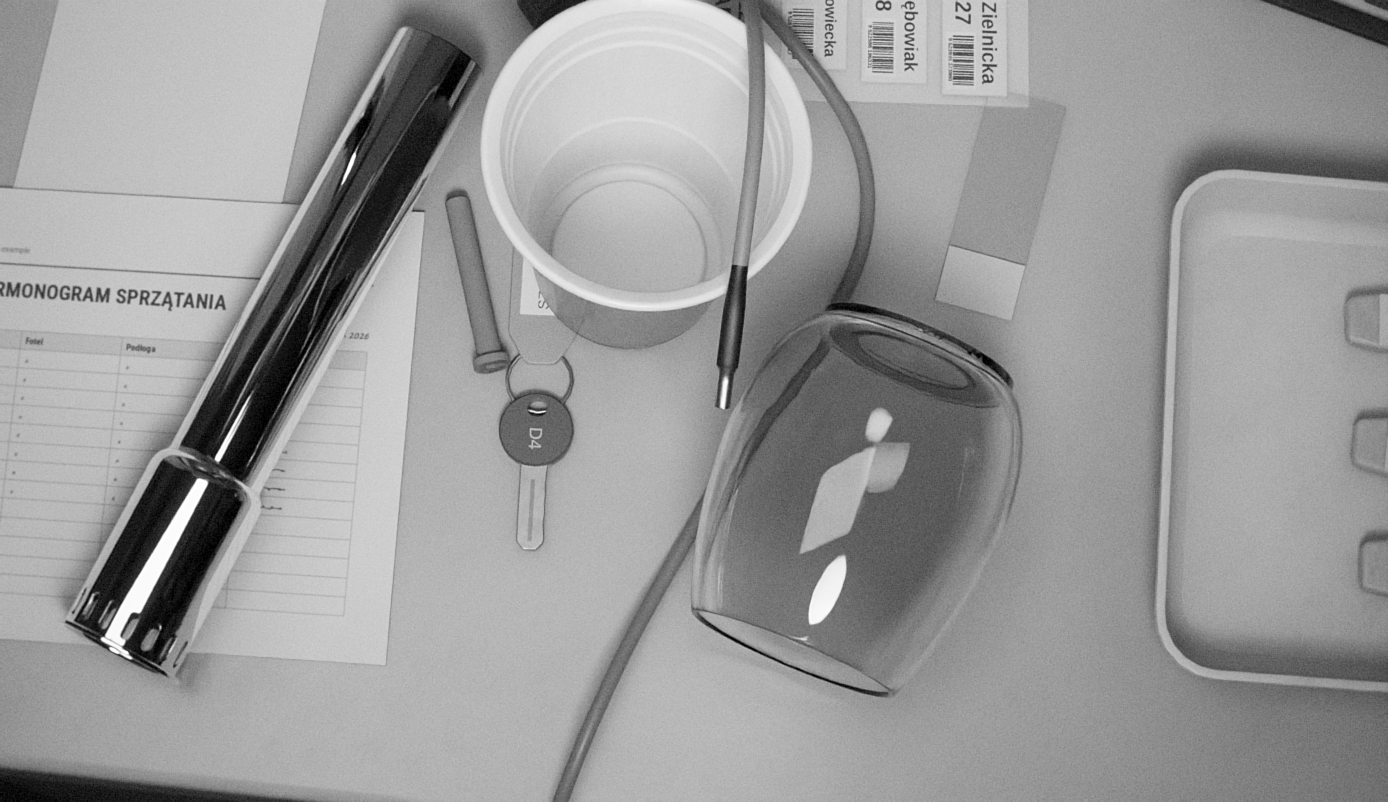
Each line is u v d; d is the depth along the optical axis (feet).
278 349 2.752
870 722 2.793
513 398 2.854
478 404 2.861
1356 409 2.871
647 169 2.912
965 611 2.820
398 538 2.828
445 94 2.835
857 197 2.920
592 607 2.815
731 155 2.748
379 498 2.831
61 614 2.799
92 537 2.817
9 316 2.867
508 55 2.950
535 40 2.538
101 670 2.791
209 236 2.889
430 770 2.774
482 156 2.509
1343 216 2.896
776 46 2.955
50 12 2.953
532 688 2.795
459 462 2.847
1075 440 2.863
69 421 2.844
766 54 2.554
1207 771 2.787
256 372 2.745
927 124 2.940
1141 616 2.822
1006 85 2.943
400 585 2.817
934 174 2.927
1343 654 2.812
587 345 2.878
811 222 2.912
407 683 2.794
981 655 2.810
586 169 2.889
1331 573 2.831
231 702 2.786
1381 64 2.965
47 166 2.909
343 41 2.950
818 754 2.785
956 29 2.959
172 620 2.690
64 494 2.827
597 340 2.840
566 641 2.807
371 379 2.858
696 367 2.874
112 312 2.870
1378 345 2.856
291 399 2.762
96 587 2.690
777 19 2.896
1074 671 2.808
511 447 2.835
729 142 2.731
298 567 2.814
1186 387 2.871
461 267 2.869
